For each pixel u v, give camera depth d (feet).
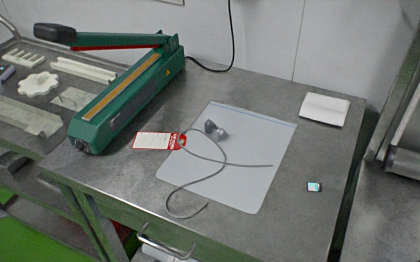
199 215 2.223
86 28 4.177
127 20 3.800
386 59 2.835
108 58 4.368
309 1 2.798
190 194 2.344
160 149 2.646
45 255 5.107
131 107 2.800
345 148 2.625
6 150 4.489
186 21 3.462
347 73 3.069
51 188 4.025
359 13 2.690
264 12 3.031
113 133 2.678
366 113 3.254
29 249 5.181
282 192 2.341
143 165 2.542
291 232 2.122
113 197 2.346
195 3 3.278
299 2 2.838
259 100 3.069
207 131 2.763
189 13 3.383
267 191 2.347
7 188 4.067
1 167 4.127
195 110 2.987
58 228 4.809
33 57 4.110
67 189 3.260
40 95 3.623
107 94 2.768
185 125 2.850
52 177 2.604
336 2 2.711
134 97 2.797
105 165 2.550
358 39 2.827
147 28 3.750
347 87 3.161
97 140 2.524
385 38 2.729
